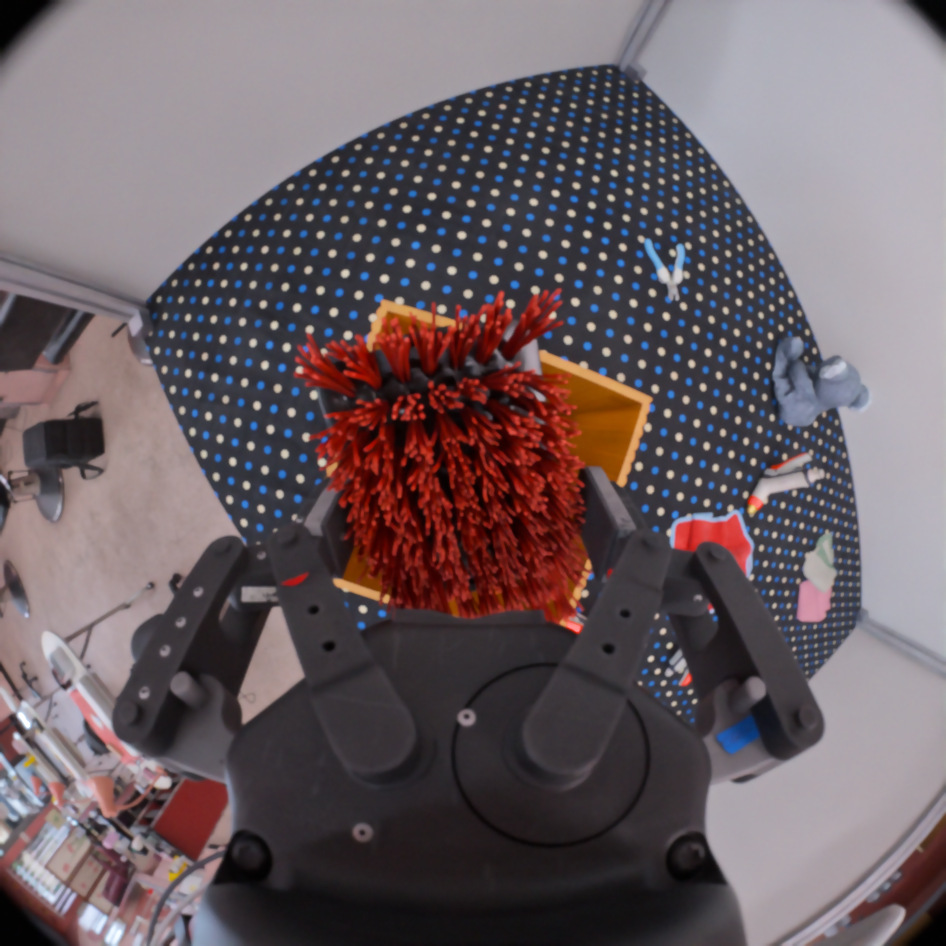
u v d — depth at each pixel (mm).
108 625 1380
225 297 486
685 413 572
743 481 599
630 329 546
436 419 120
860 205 282
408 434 108
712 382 569
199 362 497
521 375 92
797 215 429
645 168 506
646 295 540
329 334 513
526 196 504
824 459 616
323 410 118
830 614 690
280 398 519
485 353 110
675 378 563
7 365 428
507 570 121
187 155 275
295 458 534
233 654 65
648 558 79
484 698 51
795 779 493
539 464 114
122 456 1282
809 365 543
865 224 298
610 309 540
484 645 60
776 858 327
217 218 437
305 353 80
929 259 208
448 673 55
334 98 345
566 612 140
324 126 395
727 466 592
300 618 55
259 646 1461
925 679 371
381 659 56
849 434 598
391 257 504
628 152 499
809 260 473
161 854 680
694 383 566
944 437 317
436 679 53
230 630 74
